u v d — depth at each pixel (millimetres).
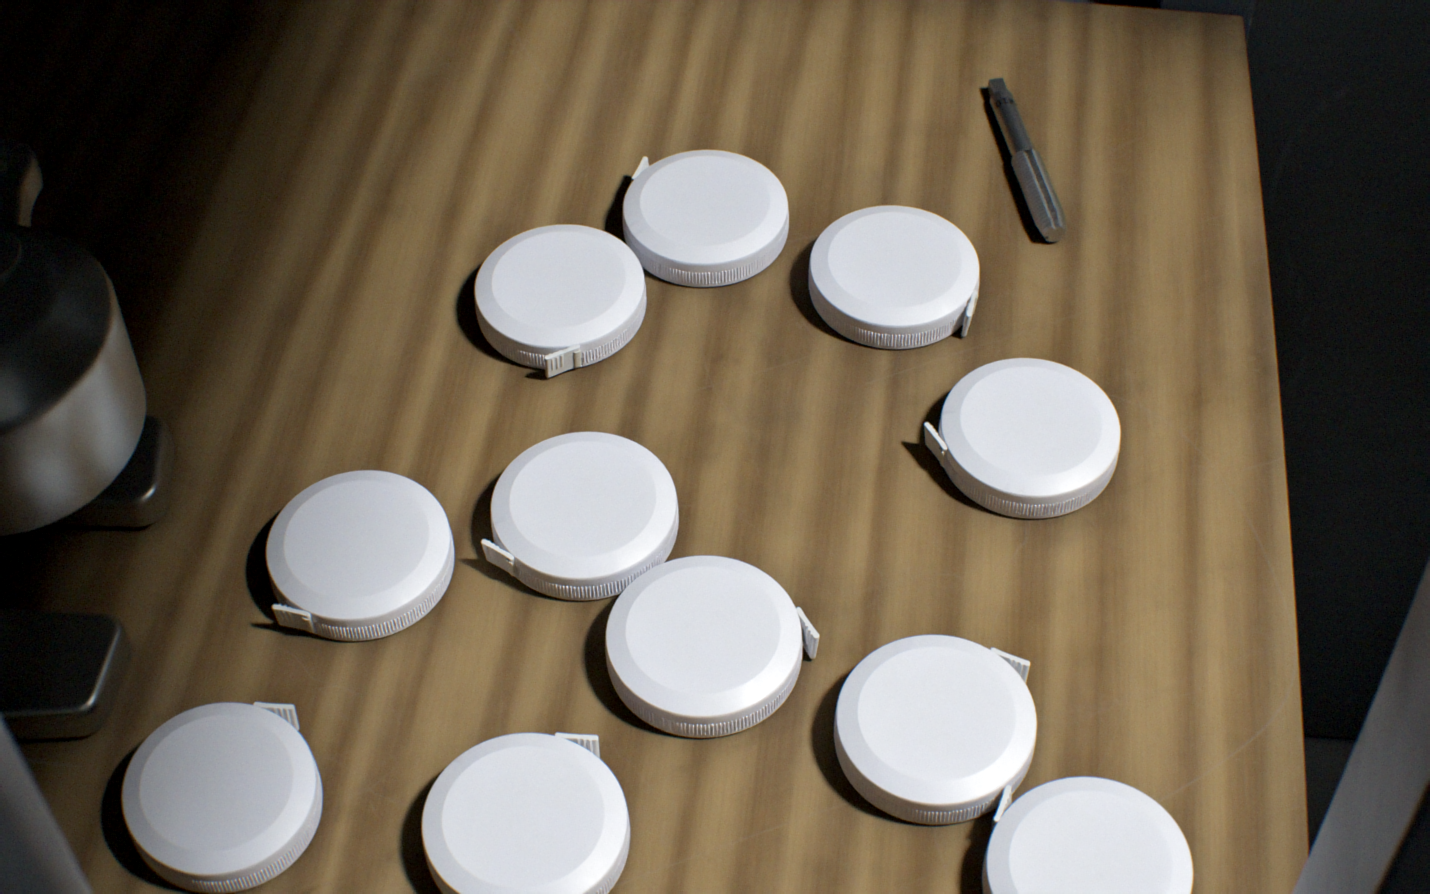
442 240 672
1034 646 567
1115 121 702
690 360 636
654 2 747
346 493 589
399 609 567
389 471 611
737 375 632
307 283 661
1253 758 542
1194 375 628
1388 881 321
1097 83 715
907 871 524
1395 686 326
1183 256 661
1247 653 563
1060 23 736
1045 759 544
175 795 527
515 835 519
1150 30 733
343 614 565
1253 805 533
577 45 733
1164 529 591
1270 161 874
